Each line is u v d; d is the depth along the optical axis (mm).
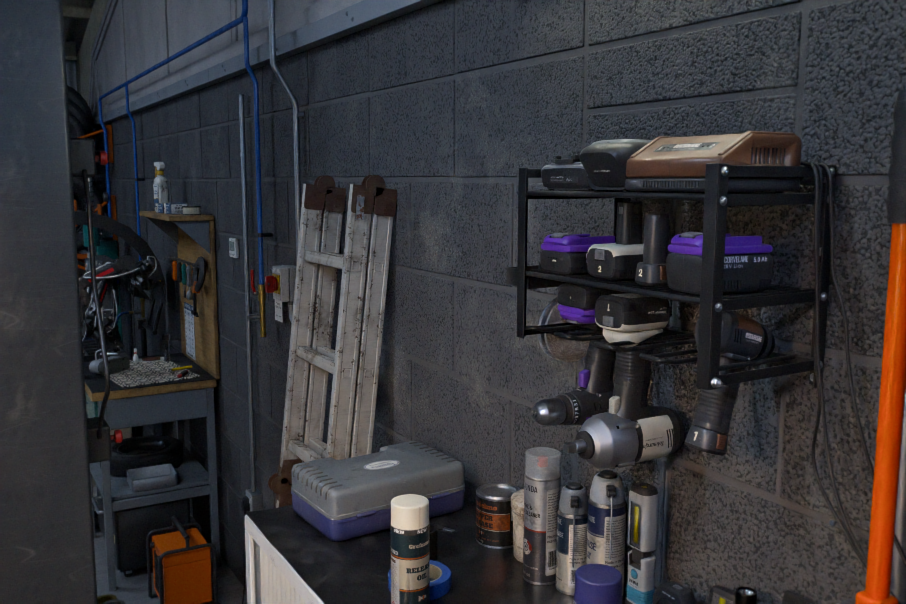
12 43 1818
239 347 3588
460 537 1744
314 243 2479
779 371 1104
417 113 2087
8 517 1927
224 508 3994
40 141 1868
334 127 2542
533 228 1699
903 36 1019
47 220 1893
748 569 1281
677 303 1378
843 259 1110
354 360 2215
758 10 1203
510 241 1774
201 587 3551
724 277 1072
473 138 1872
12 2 1809
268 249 3159
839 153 1103
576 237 1305
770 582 1247
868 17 1056
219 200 3698
